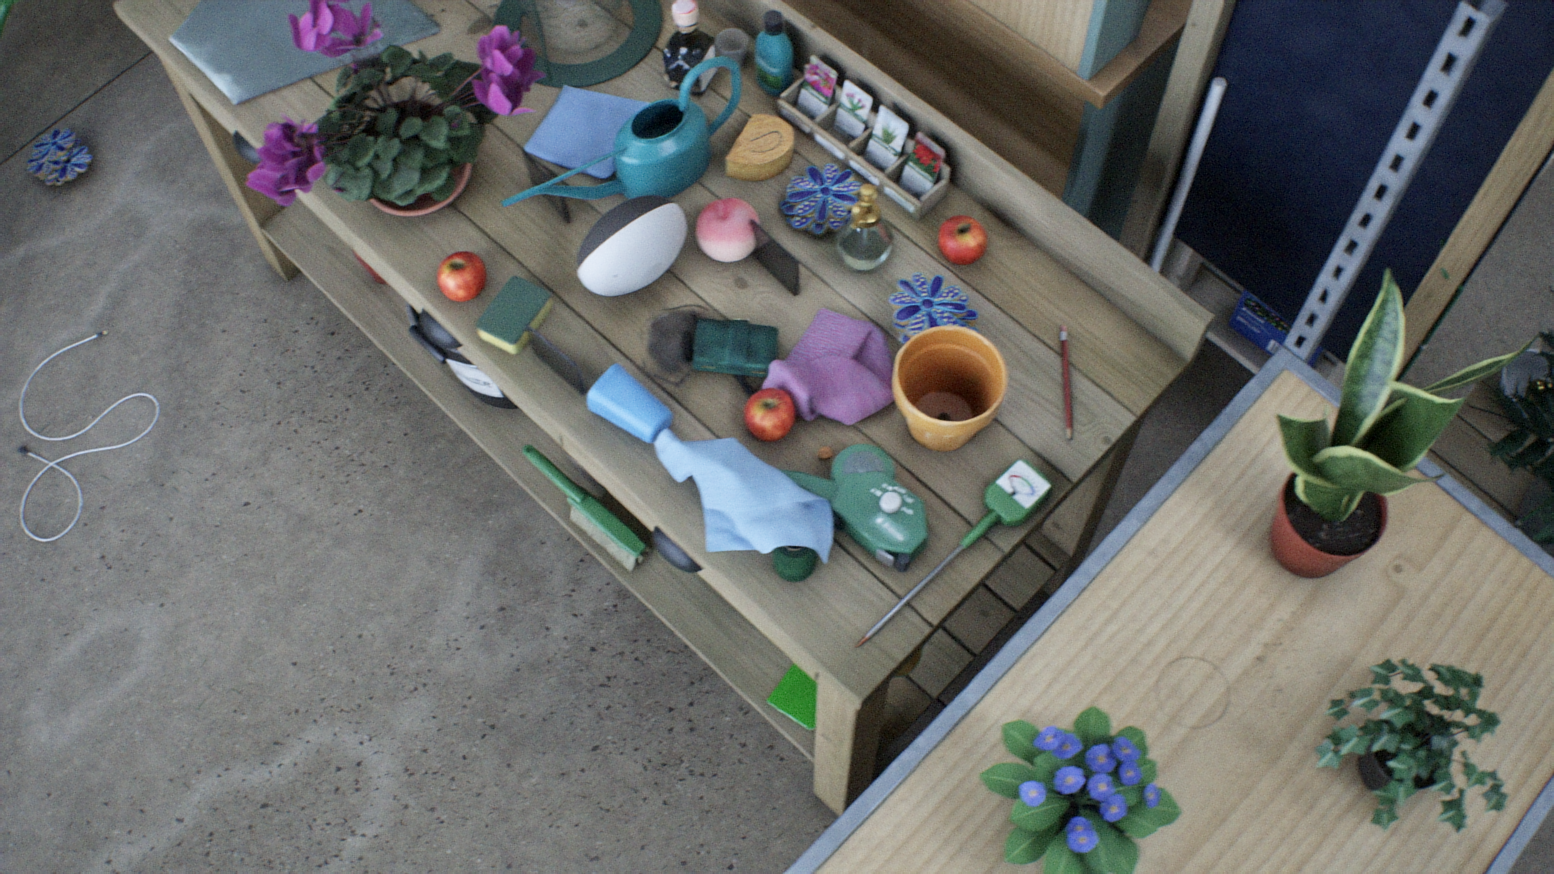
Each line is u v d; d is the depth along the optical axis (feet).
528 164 6.944
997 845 4.924
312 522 9.201
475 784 8.424
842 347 6.589
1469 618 5.236
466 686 8.695
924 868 4.895
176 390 9.663
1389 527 5.412
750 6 7.289
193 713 8.639
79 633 8.883
